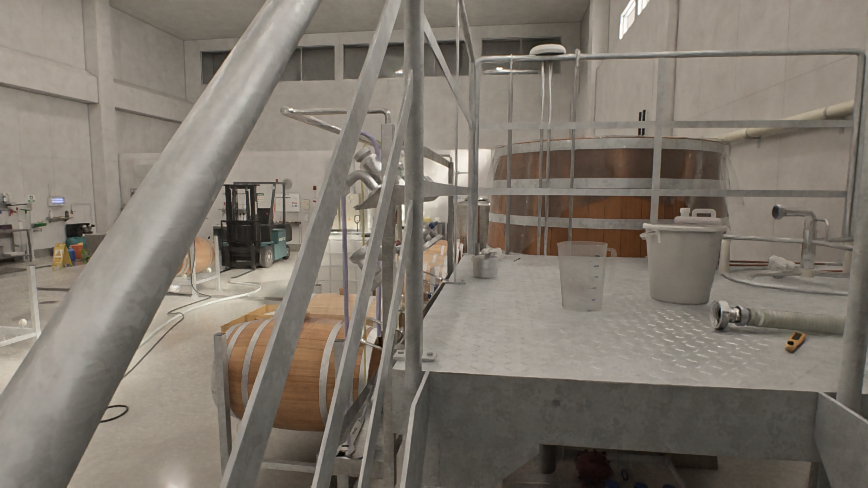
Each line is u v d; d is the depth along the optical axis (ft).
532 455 3.229
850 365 2.713
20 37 40.978
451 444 3.304
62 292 28.416
